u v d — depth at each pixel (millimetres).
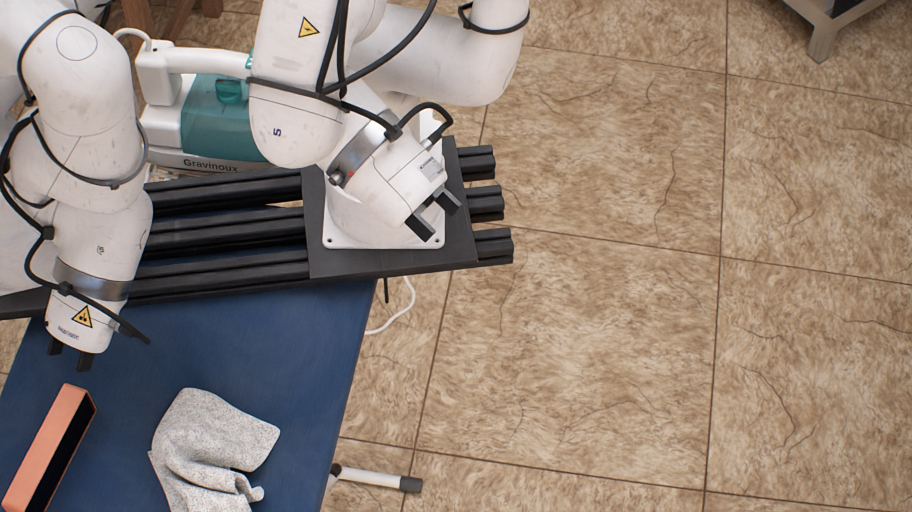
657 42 2763
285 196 1348
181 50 1326
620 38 2769
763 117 2625
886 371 2232
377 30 1072
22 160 978
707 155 2556
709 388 2216
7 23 869
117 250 1061
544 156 2551
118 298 1084
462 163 1351
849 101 2660
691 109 2636
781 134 2595
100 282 1065
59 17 875
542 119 2614
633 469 2118
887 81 2702
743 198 2487
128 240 1065
